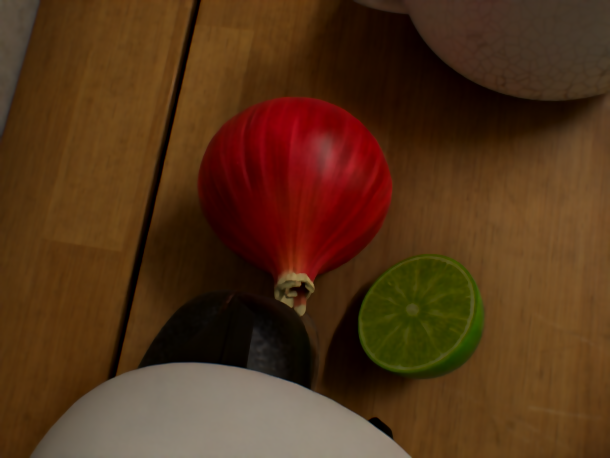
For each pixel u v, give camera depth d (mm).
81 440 54
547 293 226
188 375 63
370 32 255
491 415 219
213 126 253
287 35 258
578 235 229
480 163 238
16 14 263
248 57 258
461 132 242
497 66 201
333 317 232
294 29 259
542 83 201
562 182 234
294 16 260
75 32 269
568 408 217
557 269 227
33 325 243
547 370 220
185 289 240
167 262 243
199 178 191
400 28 254
